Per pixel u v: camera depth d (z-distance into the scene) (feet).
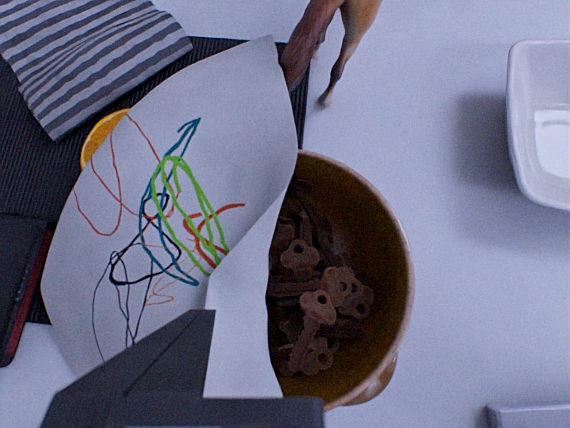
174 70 1.053
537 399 0.812
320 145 0.990
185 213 0.747
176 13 1.120
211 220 0.754
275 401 0.296
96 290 0.735
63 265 0.772
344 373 0.705
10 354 0.827
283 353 0.710
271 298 0.806
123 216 0.739
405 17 1.103
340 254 0.851
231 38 1.091
